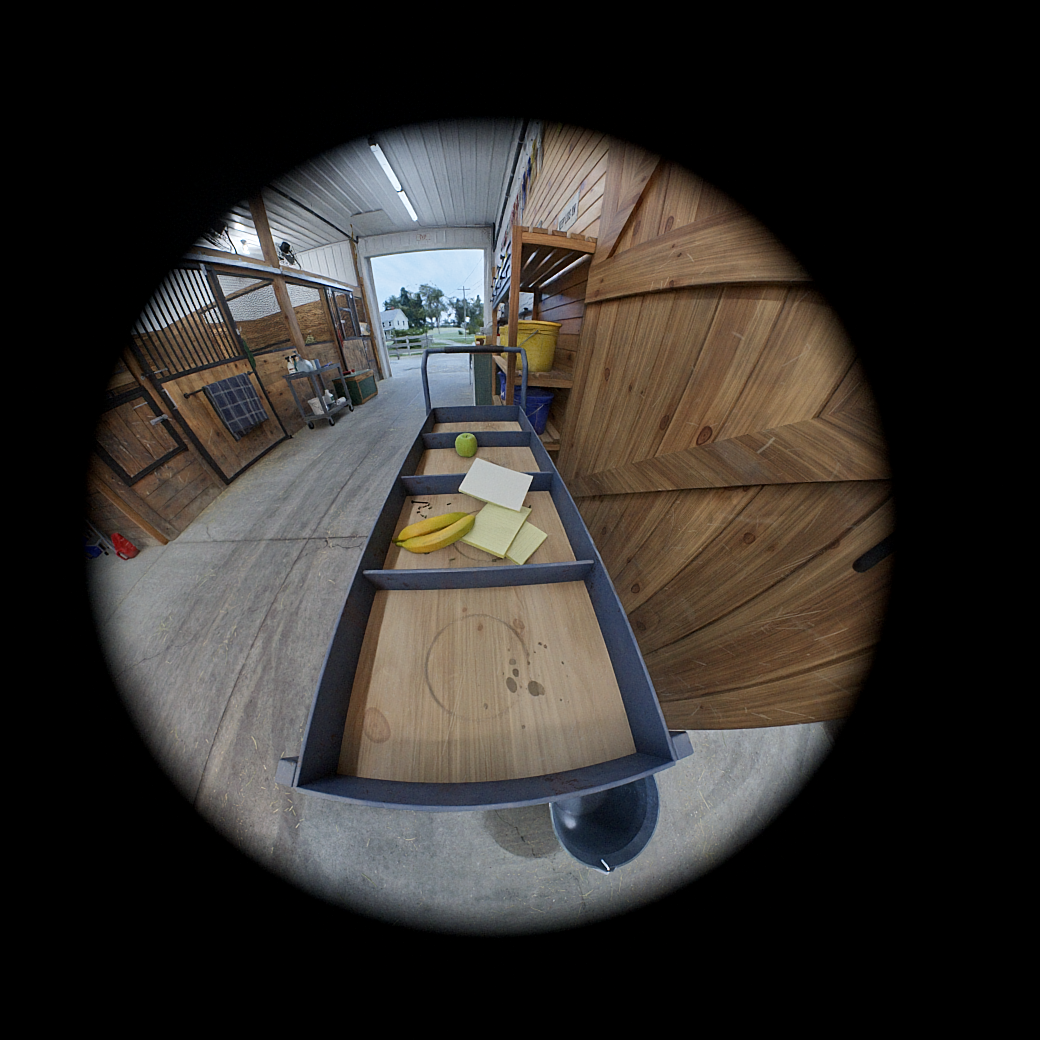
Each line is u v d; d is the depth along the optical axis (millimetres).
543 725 233
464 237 3472
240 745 504
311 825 389
